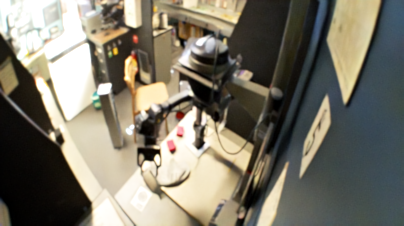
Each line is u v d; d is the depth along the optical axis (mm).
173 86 3233
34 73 1919
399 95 61
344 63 191
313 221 155
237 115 1404
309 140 301
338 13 271
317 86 380
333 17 317
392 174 55
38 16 2546
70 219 714
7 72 611
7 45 557
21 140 395
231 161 1272
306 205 198
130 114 2654
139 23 2457
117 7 2441
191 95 889
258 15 968
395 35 68
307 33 836
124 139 2322
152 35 2480
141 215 977
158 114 843
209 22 3484
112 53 2544
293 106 868
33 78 853
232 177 1185
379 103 89
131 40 2815
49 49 1922
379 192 64
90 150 2111
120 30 2605
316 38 614
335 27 283
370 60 116
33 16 2408
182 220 994
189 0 3798
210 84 726
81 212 788
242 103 780
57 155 583
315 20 775
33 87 871
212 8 3968
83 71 2362
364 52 125
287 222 250
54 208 601
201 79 745
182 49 4311
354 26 165
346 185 114
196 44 770
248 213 980
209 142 1371
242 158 1297
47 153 529
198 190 1101
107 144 2224
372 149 87
